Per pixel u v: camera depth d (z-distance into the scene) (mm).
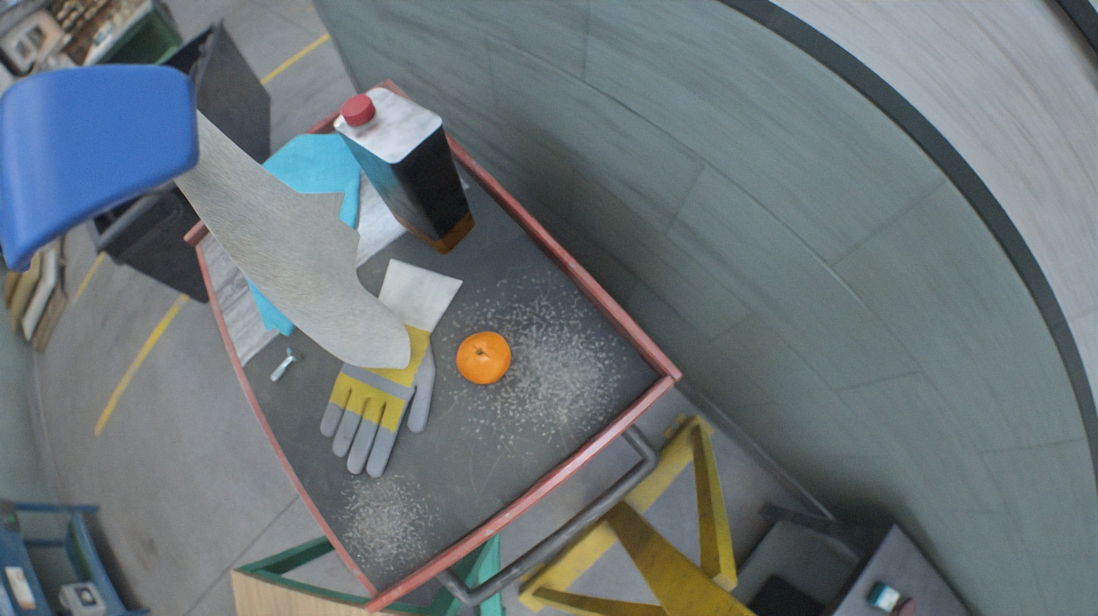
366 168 377
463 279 481
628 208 723
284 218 261
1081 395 134
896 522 662
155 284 1443
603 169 685
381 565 371
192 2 2900
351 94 1768
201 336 1351
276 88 1851
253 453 1199
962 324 291
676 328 953
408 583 344
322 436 420
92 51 1135
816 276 468
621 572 1079
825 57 252
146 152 70
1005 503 296
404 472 408
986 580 379
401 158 308
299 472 404
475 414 429
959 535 445
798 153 361
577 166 741
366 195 523
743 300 651
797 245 461
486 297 473
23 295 1070
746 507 1131
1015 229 178
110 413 1214
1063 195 111
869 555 545
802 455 881
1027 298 191
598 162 679
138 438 1185
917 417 439
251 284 481
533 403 433
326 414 421
